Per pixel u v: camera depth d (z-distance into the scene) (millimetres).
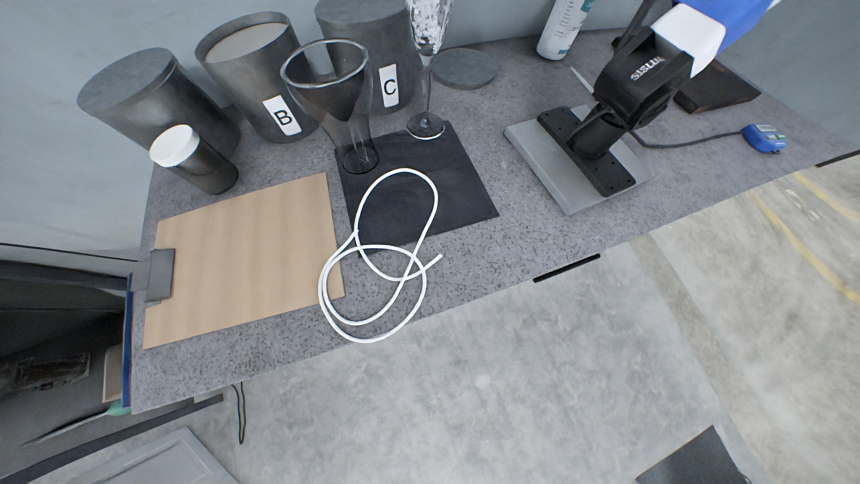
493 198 307
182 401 826
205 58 247
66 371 794
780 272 1124
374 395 989
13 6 208
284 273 274
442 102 375
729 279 1119
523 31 446
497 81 394
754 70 559
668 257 1173
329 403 980
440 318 1097
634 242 1208
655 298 1099
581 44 445
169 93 235
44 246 482
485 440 919
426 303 262
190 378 237
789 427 865
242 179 330
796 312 1042
